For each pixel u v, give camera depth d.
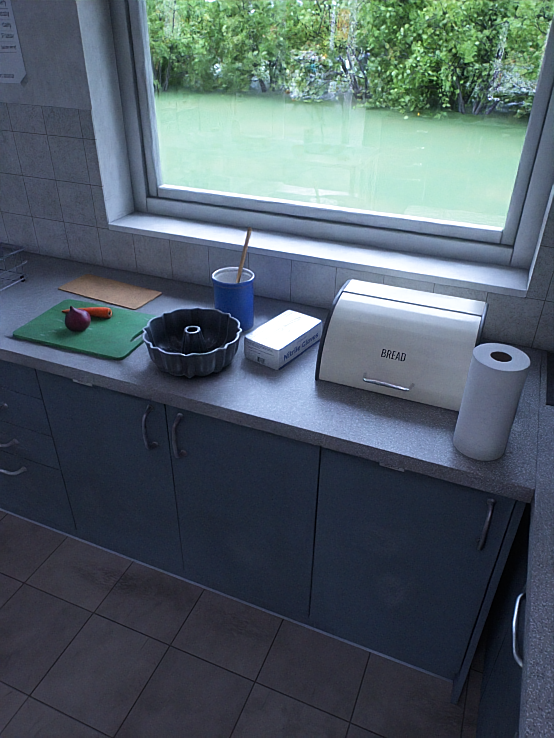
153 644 1.826
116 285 1.969
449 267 1.697
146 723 1.624
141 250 2.014
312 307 1.850
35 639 1.836
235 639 1.844
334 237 1.882
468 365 1.339
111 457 1.726
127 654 1.797
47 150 1.957
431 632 1.556
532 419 1.354
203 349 1.525
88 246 2.100
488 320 1.651
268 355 1.517
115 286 1.962
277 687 1.715
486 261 1.730
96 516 1.926
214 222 2.030
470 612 1.459
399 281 1.697
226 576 1.804
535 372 1.531
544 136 1.511
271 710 1.658
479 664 1.782
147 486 1.729
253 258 1.853
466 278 1.629
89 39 1.744
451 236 1.750
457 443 1.254
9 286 1.962
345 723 1.630
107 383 1.503
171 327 1.606
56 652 1.800
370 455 1.277
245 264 1.876
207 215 2.027
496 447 1.209
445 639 1.548
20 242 2.224
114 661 1.777
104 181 1.948
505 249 1.691
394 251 1.805
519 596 1.069
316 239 1.891
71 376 1.546
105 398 1.599
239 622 1.895
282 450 1.432
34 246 2.206
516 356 1.150
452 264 1.718
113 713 1.646
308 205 1.892
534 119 1.515
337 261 1.739
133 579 2.033
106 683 1.719
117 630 1.866
